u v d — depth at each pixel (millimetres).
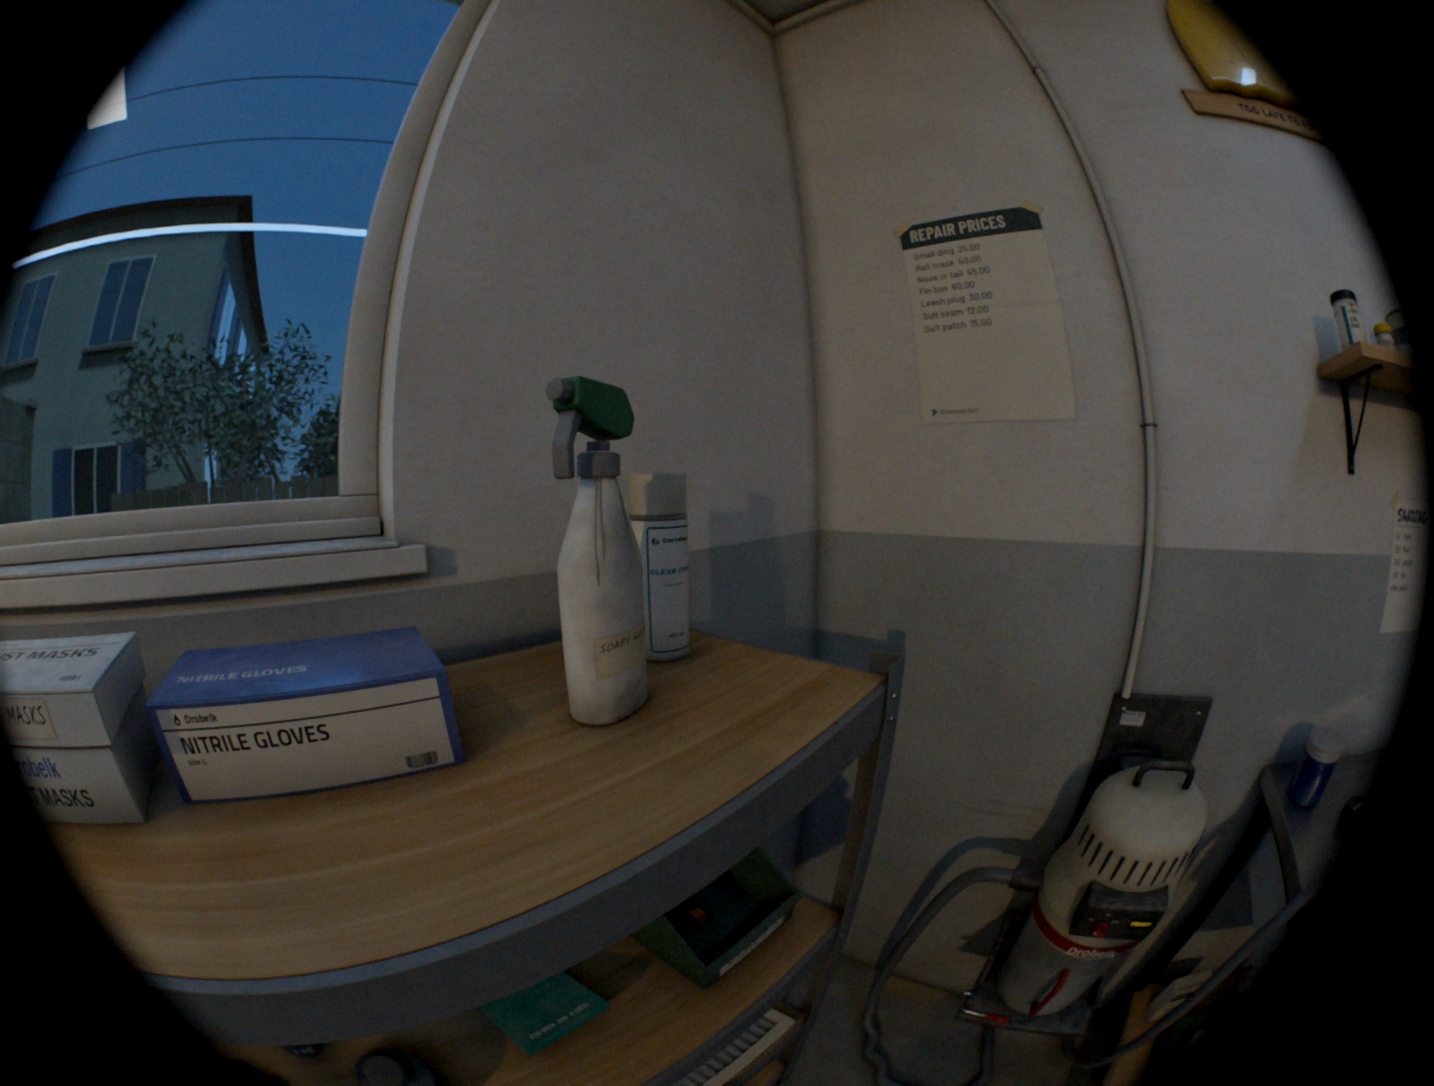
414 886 141
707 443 734
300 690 190
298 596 331
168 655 213
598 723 328
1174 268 421
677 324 679
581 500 339
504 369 490
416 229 390
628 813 226
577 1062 201
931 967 724
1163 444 499
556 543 550
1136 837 317
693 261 698
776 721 337
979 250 687
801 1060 536
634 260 612
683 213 676
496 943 122
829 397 952
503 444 496
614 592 334
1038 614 676
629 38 548
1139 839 311
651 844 200
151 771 109
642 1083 183
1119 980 323
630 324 615
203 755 132
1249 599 370
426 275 407
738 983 329
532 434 521
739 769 273
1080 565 621
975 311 716
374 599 391
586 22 478
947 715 794
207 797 126
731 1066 337
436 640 440
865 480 910
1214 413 417
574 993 282
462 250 433
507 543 504
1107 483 581
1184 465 472
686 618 486
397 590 410
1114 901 283
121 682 106
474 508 474
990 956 504
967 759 757
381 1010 73
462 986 105
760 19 815
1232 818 294
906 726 855
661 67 611
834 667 439
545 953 138
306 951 74
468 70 372
